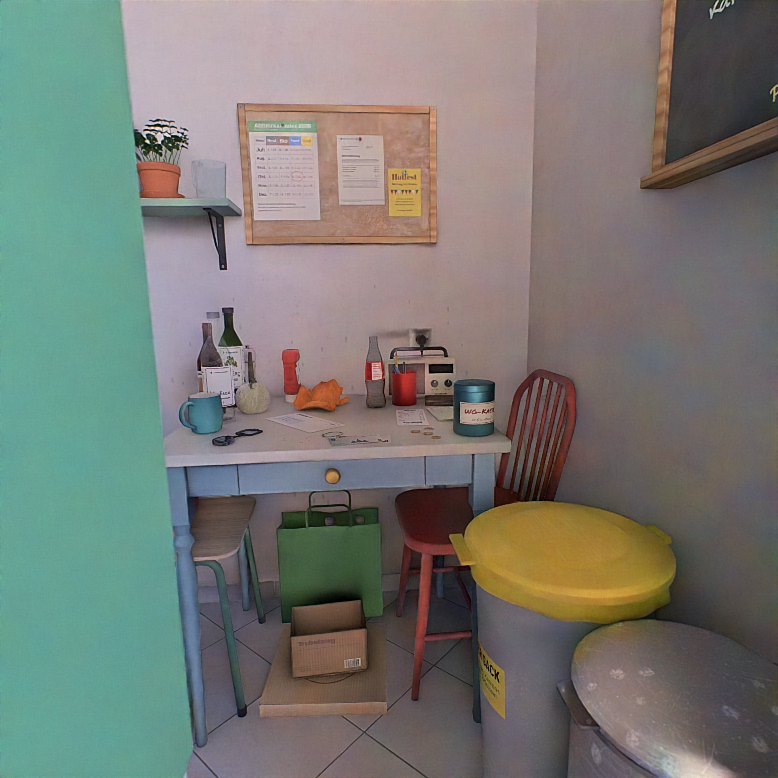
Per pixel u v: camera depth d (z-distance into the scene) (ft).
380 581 5.581
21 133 0.595
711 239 2.833
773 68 2.348
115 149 0.846
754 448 2.576
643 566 2.749
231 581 5.983
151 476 0.953
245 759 3.906
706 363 2.904
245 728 4.192
